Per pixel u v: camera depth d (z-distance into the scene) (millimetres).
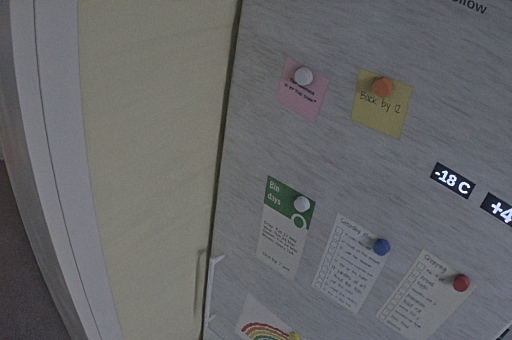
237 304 926
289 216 684
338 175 582
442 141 453
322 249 664
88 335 673
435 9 393
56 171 456
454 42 394
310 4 498
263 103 623
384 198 543
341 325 709
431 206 496
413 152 486
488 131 407
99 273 620
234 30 620
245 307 907
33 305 1739
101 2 405
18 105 375
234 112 674
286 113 601
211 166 769
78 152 473
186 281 926
